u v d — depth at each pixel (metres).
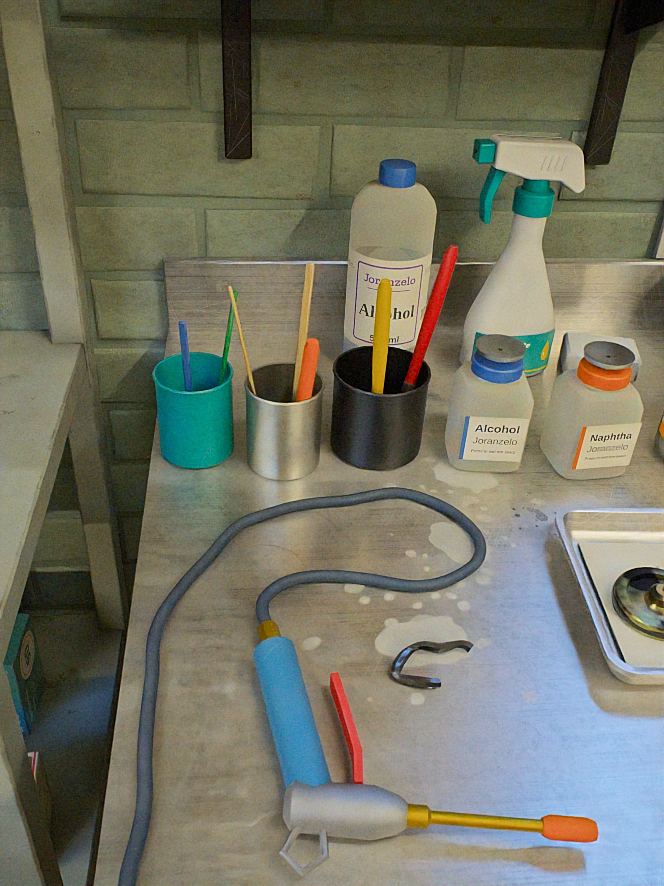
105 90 0.708
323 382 0.621
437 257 0.825
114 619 0.992
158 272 0.810
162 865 0.393
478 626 0.525
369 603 0.537
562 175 0.684
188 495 0.619
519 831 0.402
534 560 0.577
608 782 0.439
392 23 0.700
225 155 0.734
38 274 0.800
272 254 0.806
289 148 0.750
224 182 0.762
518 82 0.735
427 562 0.571
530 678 0.493
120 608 0.982
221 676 0.484
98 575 0.949
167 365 0.642
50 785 0.833
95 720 0.897
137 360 0.861
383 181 0.679
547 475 0.658
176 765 0.436
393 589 0.545
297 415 0.604
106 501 0.888
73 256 0.730
